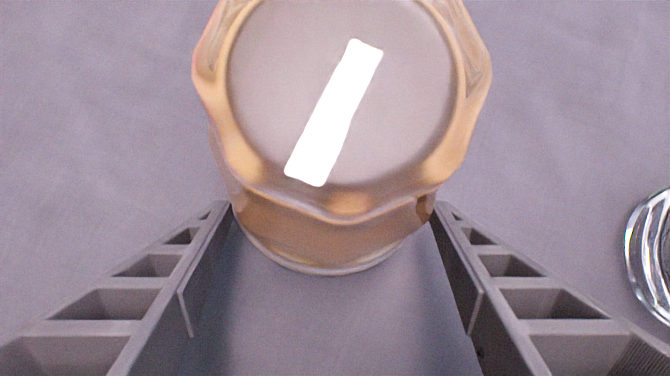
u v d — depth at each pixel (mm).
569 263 129
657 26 148
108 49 136
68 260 123
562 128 139
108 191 126
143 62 135
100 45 136
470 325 78
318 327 125
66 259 123
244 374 121
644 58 145
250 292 125
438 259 130
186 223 95
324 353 124
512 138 139
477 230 94
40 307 120
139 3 139
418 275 129
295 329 124
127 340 62
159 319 65
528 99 141
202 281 84
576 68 144
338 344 124
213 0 139
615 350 65
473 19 145
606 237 134
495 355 68
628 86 141
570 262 129
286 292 126
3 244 123
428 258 130
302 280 127
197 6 139
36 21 136
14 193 126
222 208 103
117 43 136
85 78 133
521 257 83
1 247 123
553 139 139
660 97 144
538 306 76
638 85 142
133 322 64
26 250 123
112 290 73
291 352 123
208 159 131
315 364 123
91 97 132
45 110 131
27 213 125
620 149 138
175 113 130
